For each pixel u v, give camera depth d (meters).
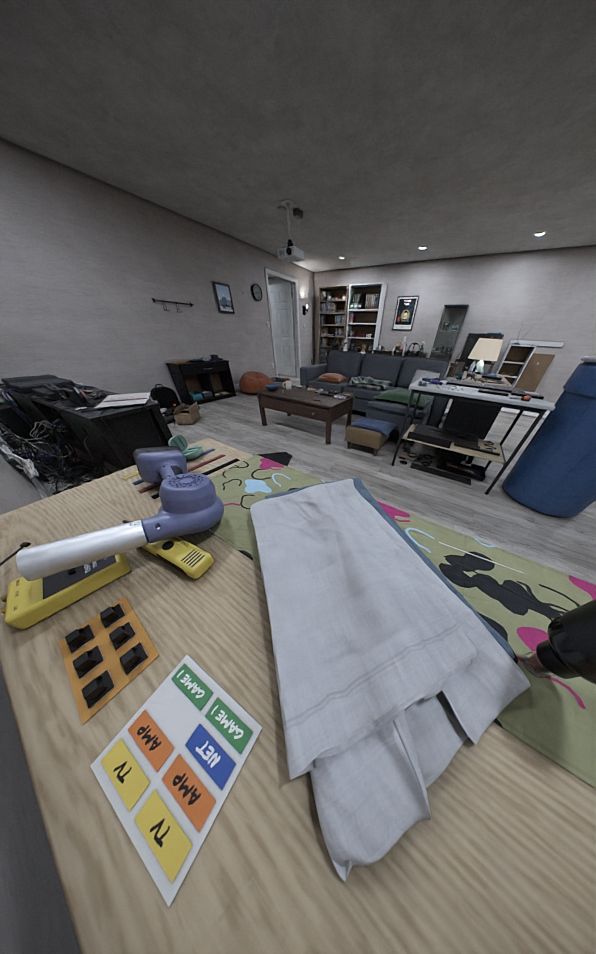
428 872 0.120
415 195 2.113
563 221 2.383
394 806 0.132
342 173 1.870
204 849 0.123
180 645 0.207
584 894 0.115
